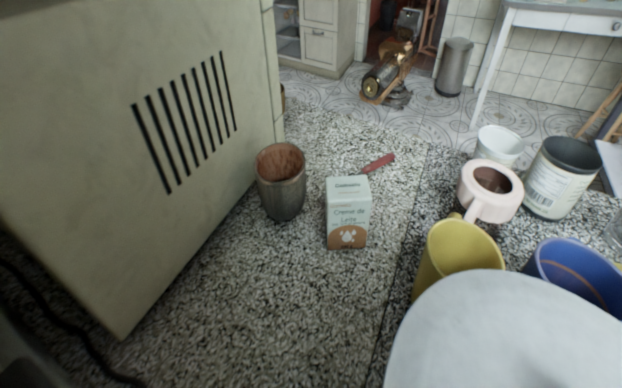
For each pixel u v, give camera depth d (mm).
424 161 545
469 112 2375
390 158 541
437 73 2757
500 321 146
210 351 330
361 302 364
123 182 278
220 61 356
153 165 304
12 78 193
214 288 382
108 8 232
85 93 231
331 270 395
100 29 231
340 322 348
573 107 2352
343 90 2688
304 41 2731
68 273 253
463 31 2477
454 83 2472
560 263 314
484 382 128
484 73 2552
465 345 139
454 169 526
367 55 3226
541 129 2183
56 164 225
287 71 3001
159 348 333
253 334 341
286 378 309
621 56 2076
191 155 349
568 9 1571
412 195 486
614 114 1591
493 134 487
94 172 252
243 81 405
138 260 315
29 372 173
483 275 169
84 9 219
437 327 146
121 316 312
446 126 2248
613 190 1427
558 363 132
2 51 186
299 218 459
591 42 2116
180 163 336
